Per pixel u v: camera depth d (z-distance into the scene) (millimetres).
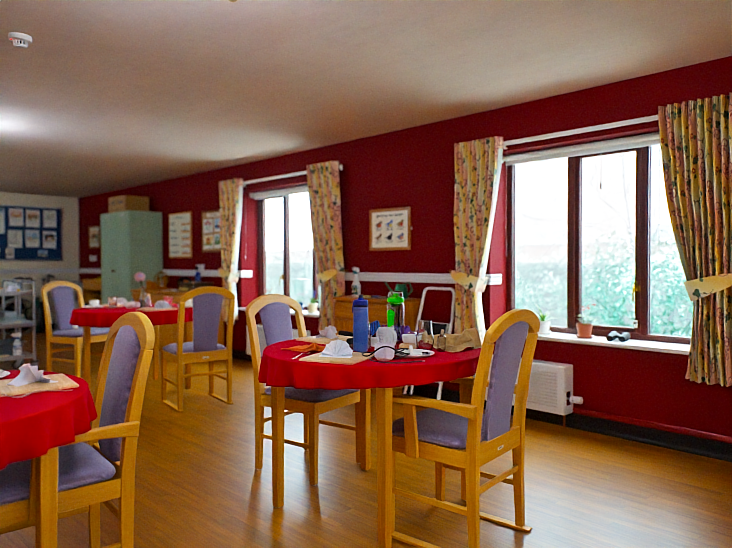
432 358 2544
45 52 3400
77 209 10917
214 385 5654
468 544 2305
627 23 3007
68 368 6637
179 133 5481
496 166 4471
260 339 6681
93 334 6037
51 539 1805
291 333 3596
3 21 2977
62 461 2061
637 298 4142
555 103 4276
